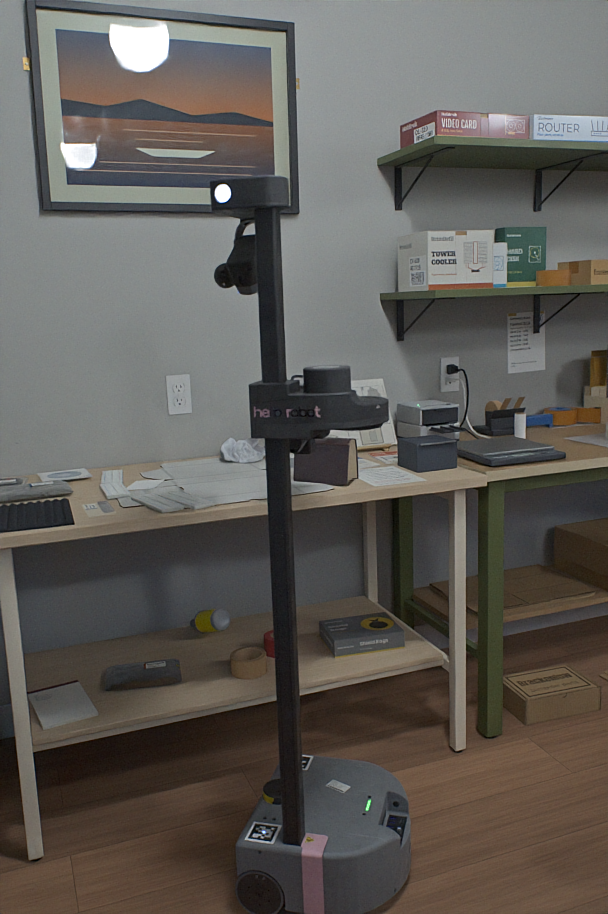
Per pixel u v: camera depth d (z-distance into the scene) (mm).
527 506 2876
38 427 2249
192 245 2320
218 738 2303
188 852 1827
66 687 2060
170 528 2428
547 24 2609
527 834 1844
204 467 2249
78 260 2218
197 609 2498
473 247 2308
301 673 2105
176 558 2449
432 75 2497
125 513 1787
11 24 2073
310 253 2448
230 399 2431
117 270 2258
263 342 1422
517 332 2748
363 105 2435
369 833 1618
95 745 2291
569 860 1755
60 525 1700
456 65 2520
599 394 2748
